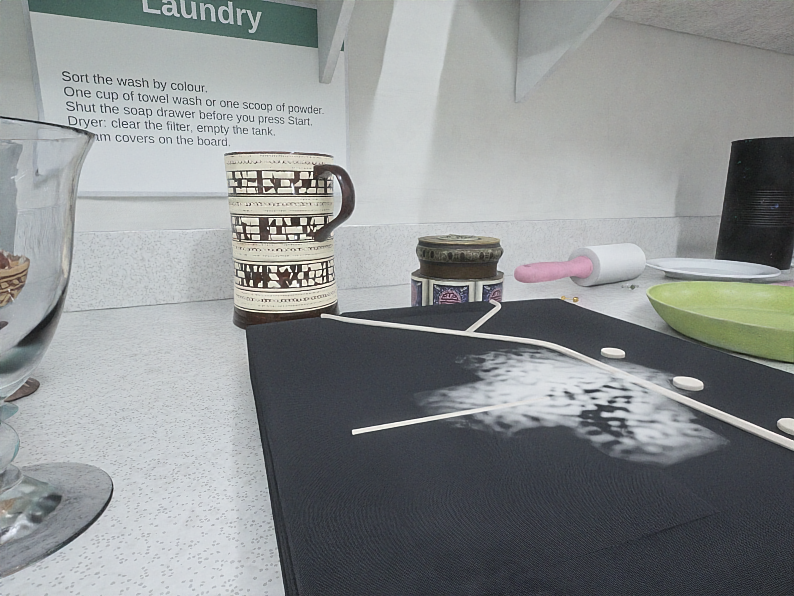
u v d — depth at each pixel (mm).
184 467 215
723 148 880
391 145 615
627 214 812
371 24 575
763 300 490
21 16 443
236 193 407
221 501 192
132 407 275
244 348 379
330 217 436
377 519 129
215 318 468
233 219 418
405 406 198
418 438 168
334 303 453
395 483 142
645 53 759
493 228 683
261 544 169
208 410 272
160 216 522
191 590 149
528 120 693
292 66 541
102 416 264
